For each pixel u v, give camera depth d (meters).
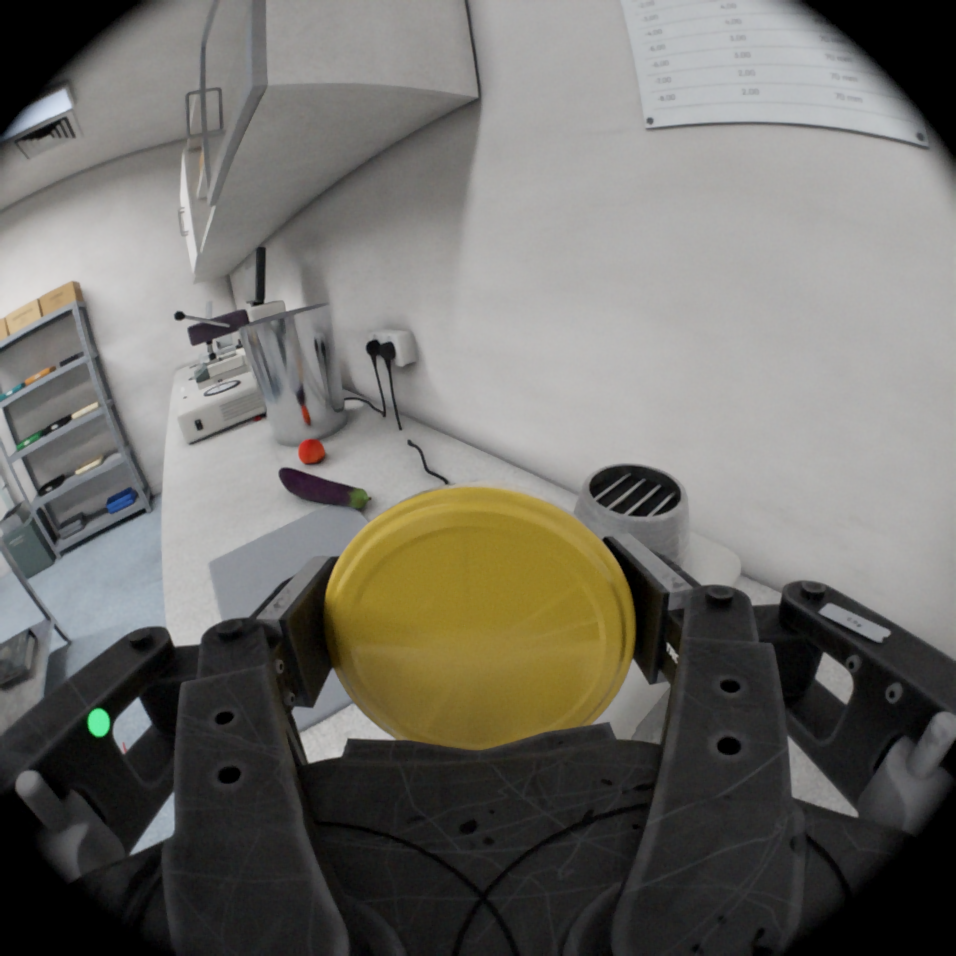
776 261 0.275
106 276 1.961
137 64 0.748
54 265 1.613
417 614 0.079
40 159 0.919
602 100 0.313
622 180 0.356
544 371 0.585
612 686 0.077
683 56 0.215
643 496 0.250
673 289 0.377
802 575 0.363
